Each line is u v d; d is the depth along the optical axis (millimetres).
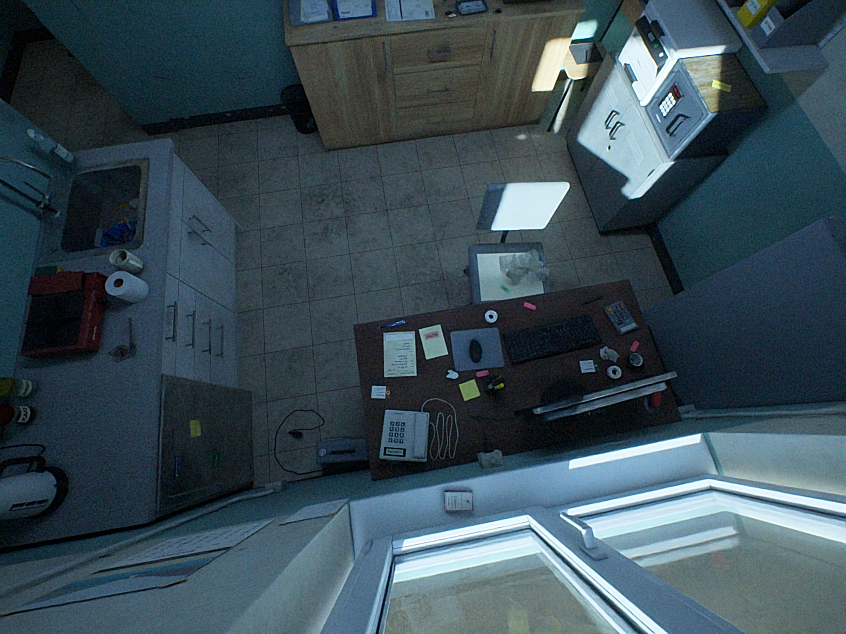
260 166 2823
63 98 3039
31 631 486
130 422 1360
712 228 2114
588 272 2557
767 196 1771
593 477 1102
